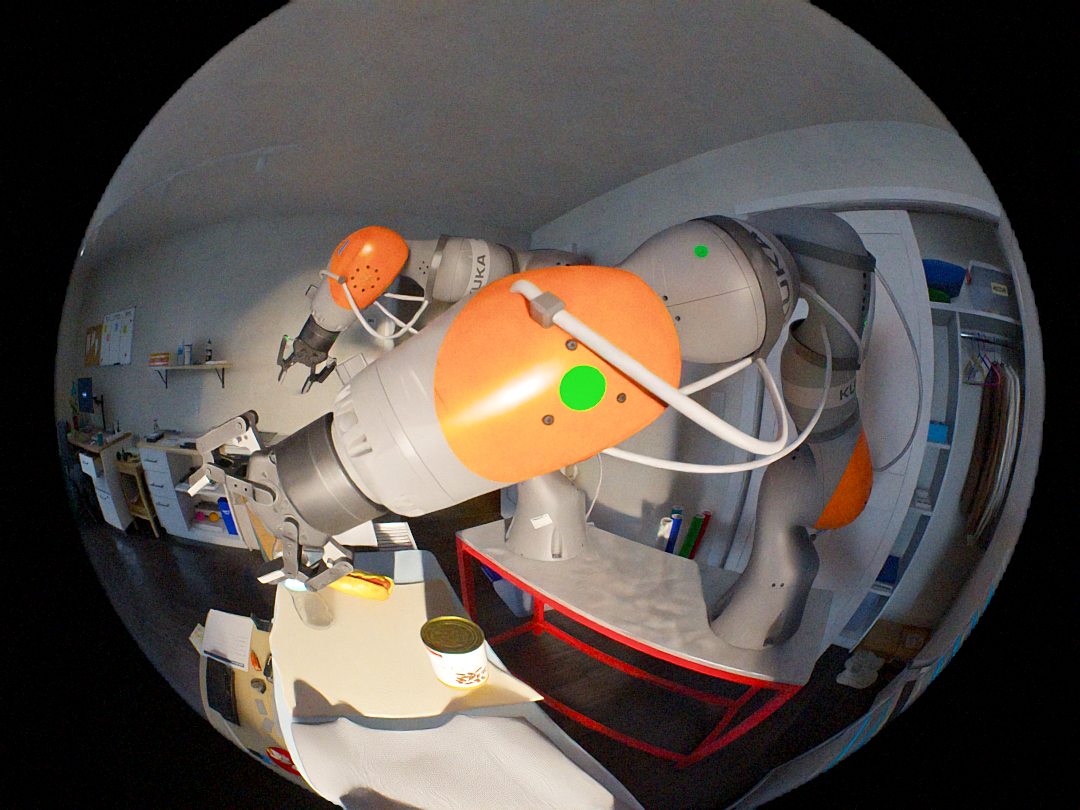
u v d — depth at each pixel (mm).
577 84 763
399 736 142
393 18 239
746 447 148
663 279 245
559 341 160
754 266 203
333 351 1975
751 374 1099
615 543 950
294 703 120
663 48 464
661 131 1027
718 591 639
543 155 1366
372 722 155
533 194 1857
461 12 297
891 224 497
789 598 398
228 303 1465
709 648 433
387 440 150
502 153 1341
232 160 650
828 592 485
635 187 1558
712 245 214
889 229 514
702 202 1210
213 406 1475
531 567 805
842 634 688
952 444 466
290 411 1844
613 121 1010
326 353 550
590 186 1704
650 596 661
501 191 1810
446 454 157
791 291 225
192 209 823
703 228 222
